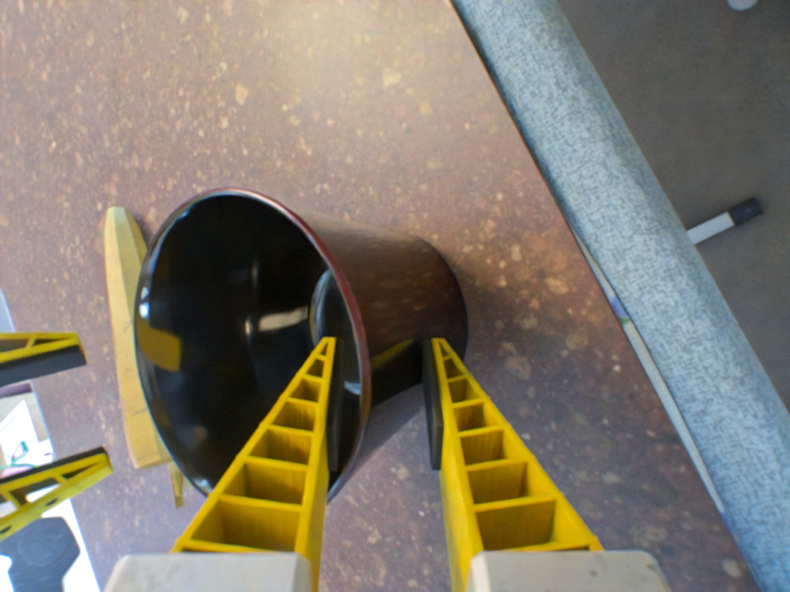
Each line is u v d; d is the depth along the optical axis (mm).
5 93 333
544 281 161
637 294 152
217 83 230
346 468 121
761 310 881
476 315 175
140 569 75
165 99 250
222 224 154
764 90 850
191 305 170
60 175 308
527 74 162
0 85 336
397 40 180
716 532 143
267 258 178
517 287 166
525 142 162
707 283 150
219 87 229
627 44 949
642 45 936
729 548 142
